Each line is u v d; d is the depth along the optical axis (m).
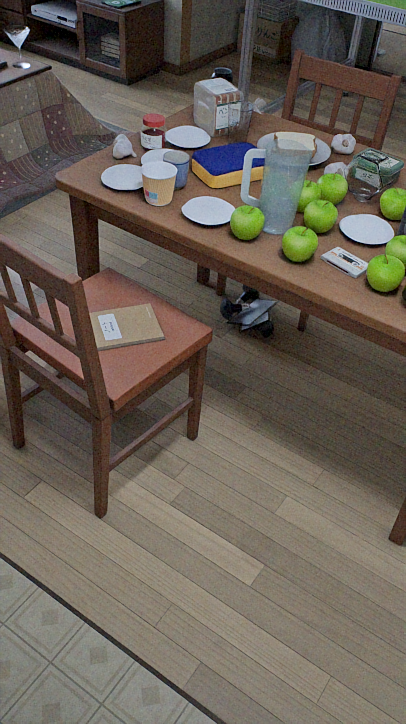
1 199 2.928
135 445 1.750
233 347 2.338
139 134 1.943
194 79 4.167
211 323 2.427
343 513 1.855
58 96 3.221
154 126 1.816
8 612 1.589
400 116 3.939
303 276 1.470
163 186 1.609
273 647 1.567
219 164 1.726
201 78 4.187
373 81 2.184
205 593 1.655
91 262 1.902
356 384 2.239
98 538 1.749
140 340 1.680
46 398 2.104
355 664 1.551
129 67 3.927
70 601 1.618
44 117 3.198
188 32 4.085
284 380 2.232
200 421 2.073
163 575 1.684
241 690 1.492
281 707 1.471
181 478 1.908
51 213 2.911
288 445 2.024
